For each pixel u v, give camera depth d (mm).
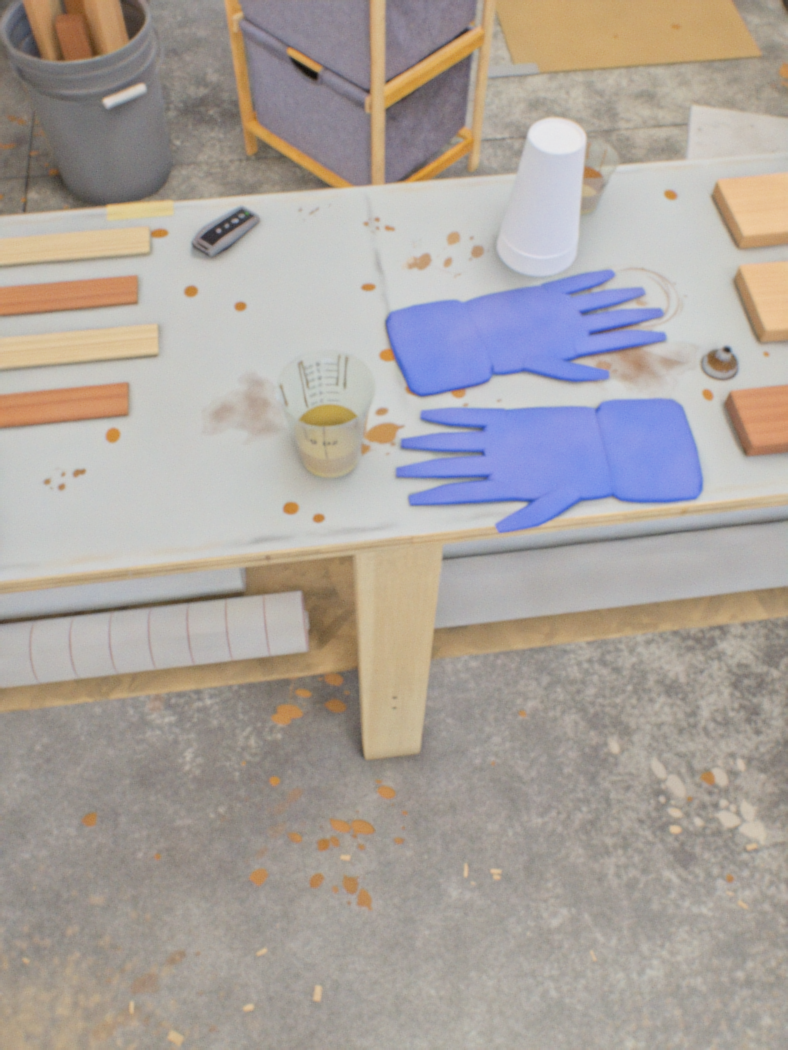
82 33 1880
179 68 2458
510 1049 1300
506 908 1395
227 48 2506
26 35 2021
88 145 2033
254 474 828
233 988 1336
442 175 2249
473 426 853
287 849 1436
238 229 974
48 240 972
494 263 967
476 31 1962
